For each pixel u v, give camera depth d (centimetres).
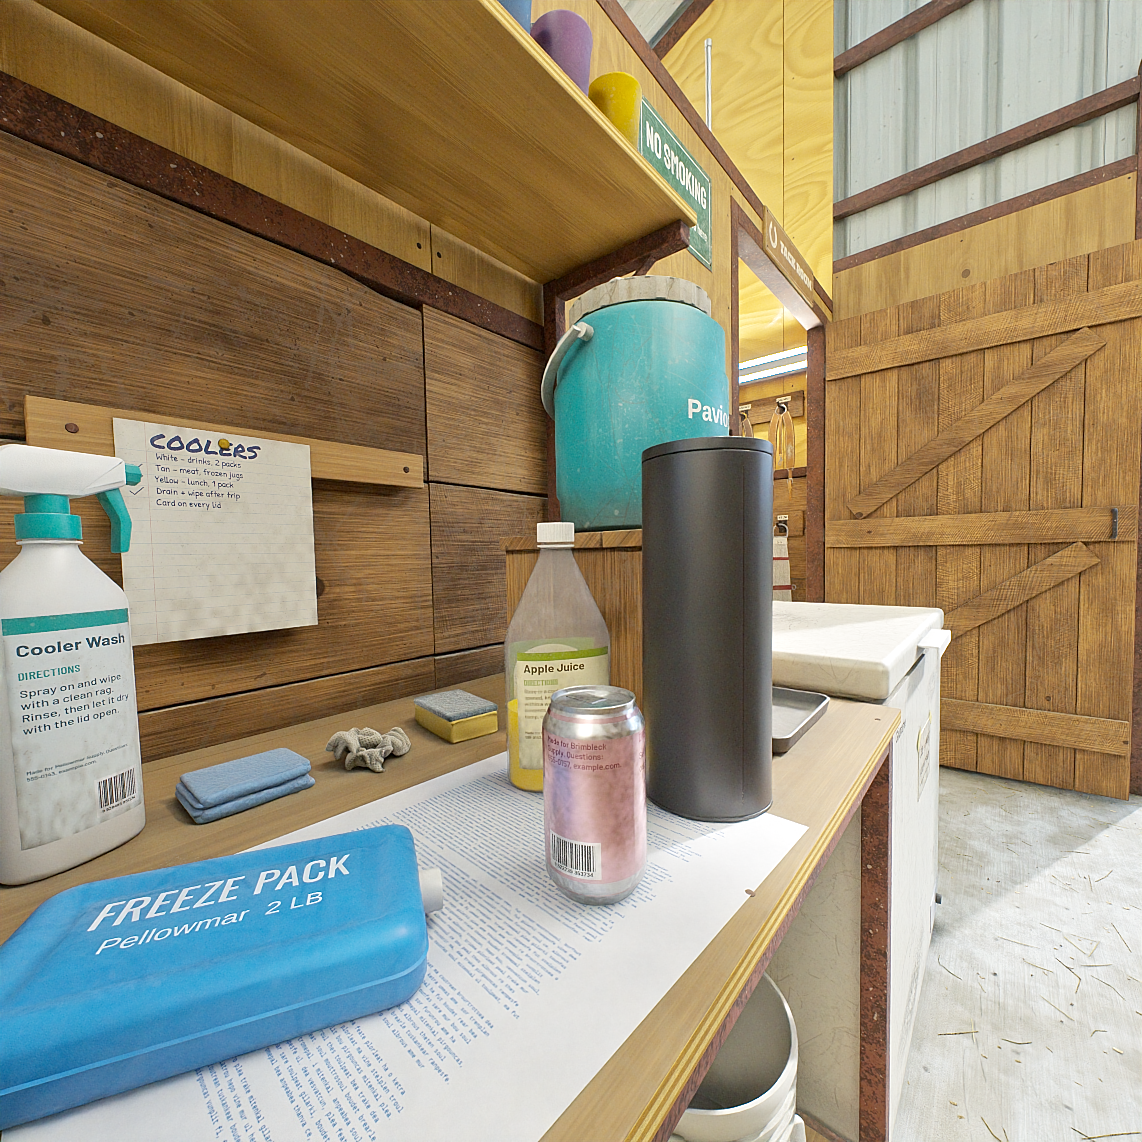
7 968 22.3
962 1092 95.1
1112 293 190.9
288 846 31.3
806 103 270.5
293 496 64.1
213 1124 19.4
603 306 63.8
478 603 91.0
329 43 52.4
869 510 243.5
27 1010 20.2
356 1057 21.9
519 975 26.0
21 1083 19.1
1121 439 192.9
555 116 61.7
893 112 251.0
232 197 61.1
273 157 64.8
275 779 45.6
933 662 121.6
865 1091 69.9
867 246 261.0
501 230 83.1
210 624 57.6
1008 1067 99.5
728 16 294.4
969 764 226.5
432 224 82.6
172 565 54.9
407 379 79.9
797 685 81.1
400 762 53.6
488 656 92.9
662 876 33.7
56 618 35.3
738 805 40.2
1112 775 199.0
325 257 69.5
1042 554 208.2
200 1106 20.1
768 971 86.3
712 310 160.5
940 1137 87.9
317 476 66.5
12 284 48.1
